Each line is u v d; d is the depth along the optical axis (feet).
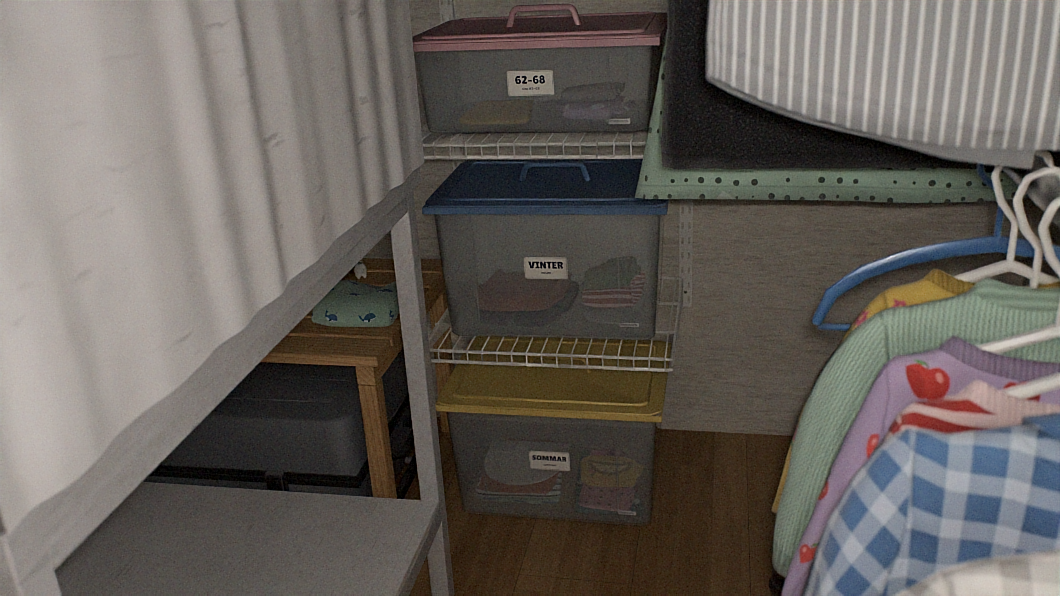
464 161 6.355
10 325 1.804
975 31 1.840
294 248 3.036
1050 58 1.831
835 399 2.542
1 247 1.770
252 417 5.588
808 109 1.982
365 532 4.674
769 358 6.523
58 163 1.940
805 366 6.494
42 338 1.879
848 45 1.912
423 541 4.635
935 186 3.819
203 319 2.493
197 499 5.023
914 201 3.856
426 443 4.768
